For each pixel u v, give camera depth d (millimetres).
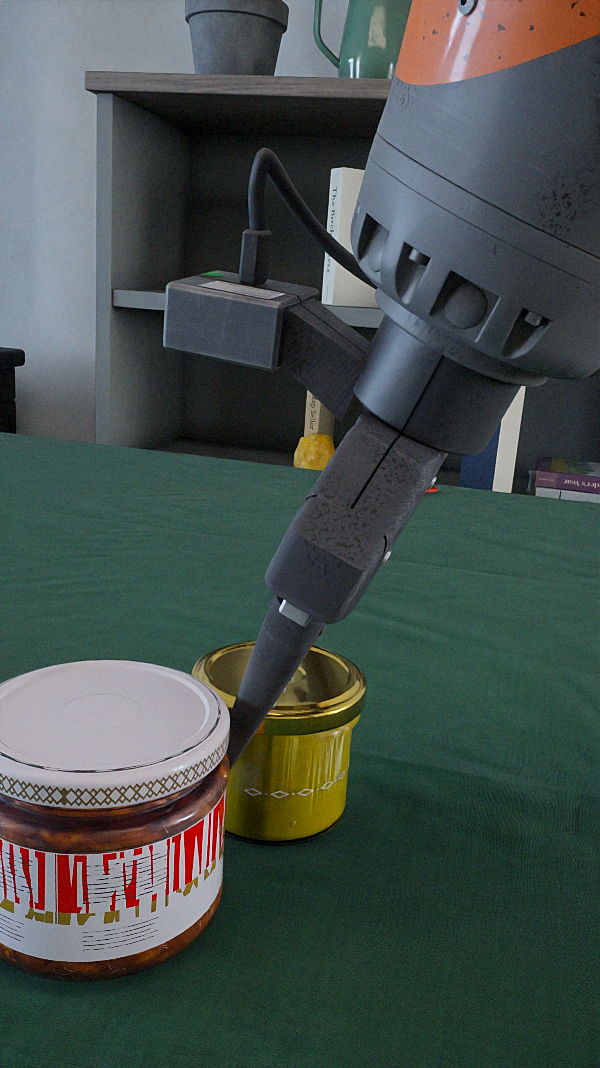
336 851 358
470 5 216
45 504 838
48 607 588
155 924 279
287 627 281
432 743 448
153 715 297
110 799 259
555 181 221
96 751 272
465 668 541
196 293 295
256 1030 270
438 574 716
